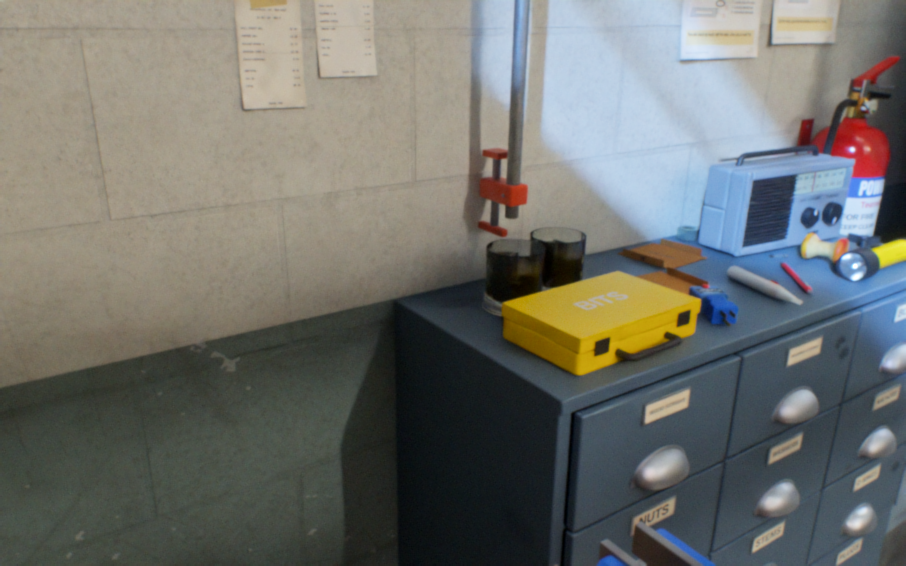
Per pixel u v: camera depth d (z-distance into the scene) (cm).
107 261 85.2
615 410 84.4
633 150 128.3
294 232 97.0
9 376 83.1
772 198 126.6
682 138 134.5
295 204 95.9
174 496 98.9
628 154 127.9
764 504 110.6
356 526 118.6
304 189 96.0
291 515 110.7
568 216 124.4
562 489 85.6
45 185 79.4
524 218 118.9
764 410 103.6
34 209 79.5
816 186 131.9
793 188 128.4
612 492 88.9
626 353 87.0
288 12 88.1
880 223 185.8
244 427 101.6
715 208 129.8
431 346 102.2
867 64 160.9
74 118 79.0
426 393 106.0
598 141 123.0
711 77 133.9
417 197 106.1
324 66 92.2
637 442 88.8
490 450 94.6
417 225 107.6
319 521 114.0
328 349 105.4
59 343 85.0
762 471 108.7
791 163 129.8
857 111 144.4
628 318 89.5
